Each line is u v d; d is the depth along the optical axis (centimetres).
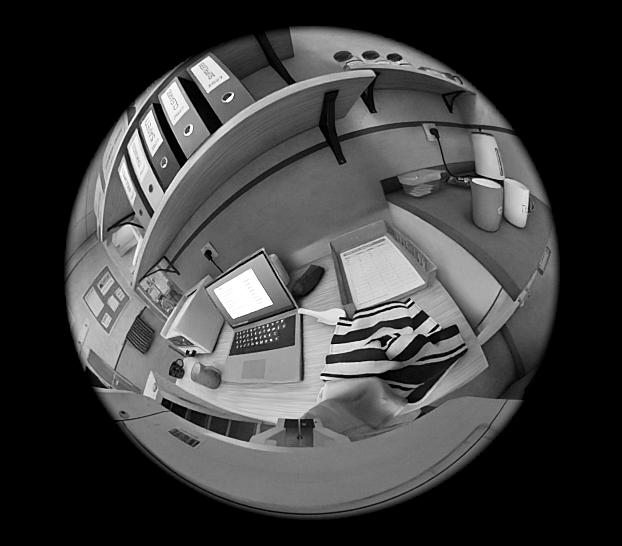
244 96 10.7
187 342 45.6
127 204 28.6
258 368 35.6
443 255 28.1
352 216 56.1
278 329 44.2
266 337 43.7
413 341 22.3
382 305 34.2
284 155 41.3
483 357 11.7
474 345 15.0
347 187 49.0
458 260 22.2
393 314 31.1
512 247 8.4
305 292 50.7
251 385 33.3
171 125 9.3
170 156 14.4
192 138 13.6
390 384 20.7
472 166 30.0
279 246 64.1
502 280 9.4
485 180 11.0
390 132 33.3
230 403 29.6
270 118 18.0
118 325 53.3
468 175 29.6
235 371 37.6
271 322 48.2
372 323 33.1
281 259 68.3
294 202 52.6
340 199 52.0
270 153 40.4
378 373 21.1
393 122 30.1
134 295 88.0
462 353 15.3
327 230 60.0
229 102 10.9
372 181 46.9
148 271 49.1
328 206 53.8
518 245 7.2
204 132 13.6
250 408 27.1
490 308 13.5
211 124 14.4
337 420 9.0
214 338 55.5
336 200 52.3
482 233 14.9
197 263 68.1
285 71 15.1
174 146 14.1
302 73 17.6
